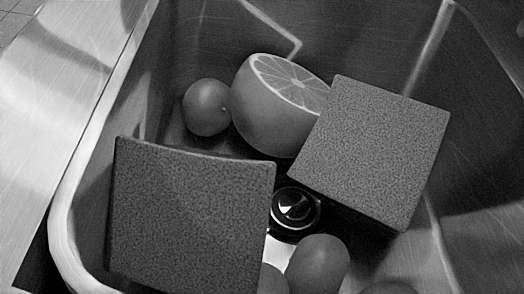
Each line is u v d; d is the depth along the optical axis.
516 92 0.213
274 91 0.290
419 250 0.252
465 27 0.287
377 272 0.240
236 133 0.358
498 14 0.293
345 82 0.286
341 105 0.276
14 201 0.147
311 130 0.282
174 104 0.387
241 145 0.346
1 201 0.146
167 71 0.370
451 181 0.266
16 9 1.886
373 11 0.334
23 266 0.126
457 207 0.250
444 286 0.228
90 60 0.229
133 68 0.234
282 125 0.282
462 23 0.292
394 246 0.256
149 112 0.303
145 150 0.203
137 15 0.272
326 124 0.271
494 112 0.232
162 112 0.370
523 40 0.252
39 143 0.175
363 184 0.234
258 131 0.294
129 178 0.205
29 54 0.230
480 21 0.282
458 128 0.273
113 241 0.204
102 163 0.190
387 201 0.221
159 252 0.194
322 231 0.270
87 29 0.255
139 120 0.269
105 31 0.254
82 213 0.165
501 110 0.224
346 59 0.365
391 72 0.364
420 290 0.227
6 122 0.184
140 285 0.234
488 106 0.240
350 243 0.261
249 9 0.355
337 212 0.276
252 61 0.327
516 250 0.188
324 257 0.207
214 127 0.333
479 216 0.223
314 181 0.248
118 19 0.267
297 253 0.219
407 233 0.265
